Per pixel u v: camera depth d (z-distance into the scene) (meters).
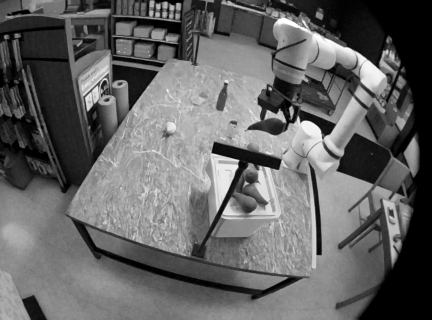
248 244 1.018
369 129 3.281
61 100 1.318
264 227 1.083
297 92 3.288
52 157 1.815
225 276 1.571
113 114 1.467
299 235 1.046
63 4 5.656
